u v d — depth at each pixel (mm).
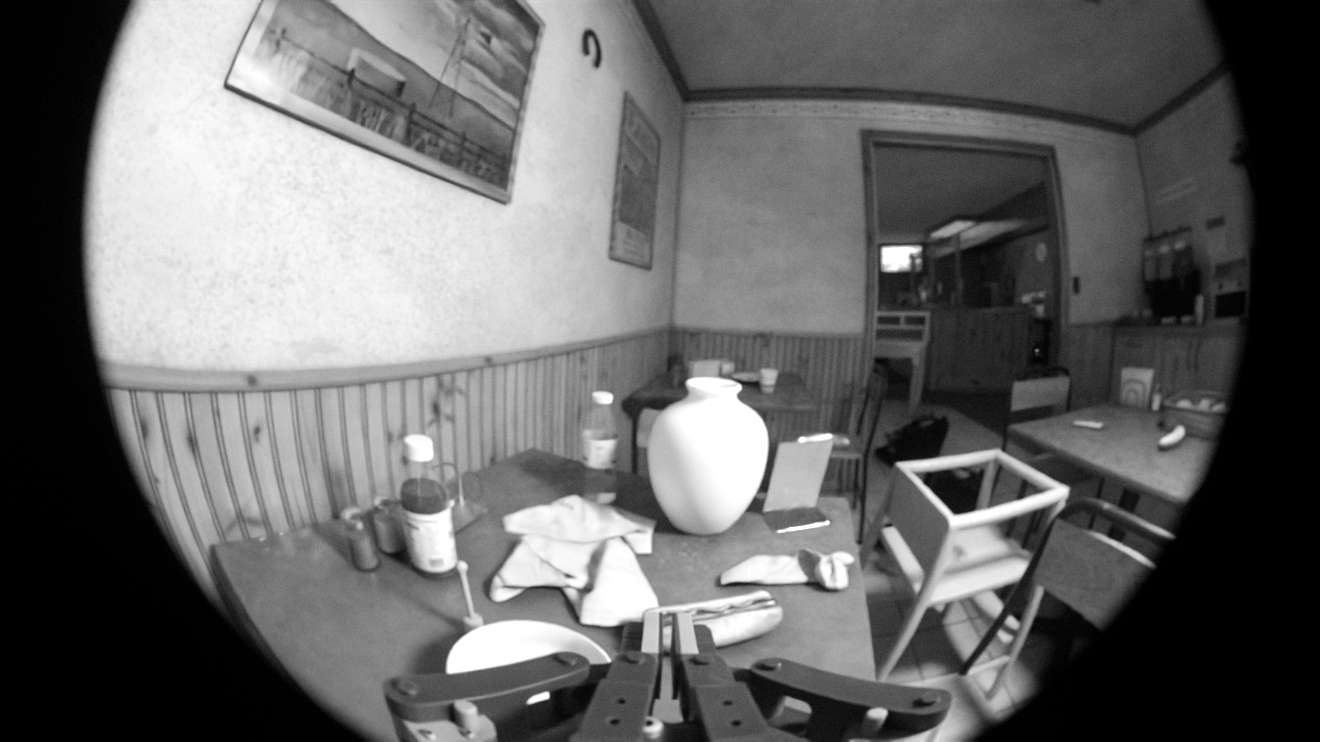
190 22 163
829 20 1673
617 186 1501
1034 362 4376
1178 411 313
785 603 337
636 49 1679
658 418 590
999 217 4237
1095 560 166
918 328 3745
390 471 505
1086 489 1044
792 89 2362
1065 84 1542
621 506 605
